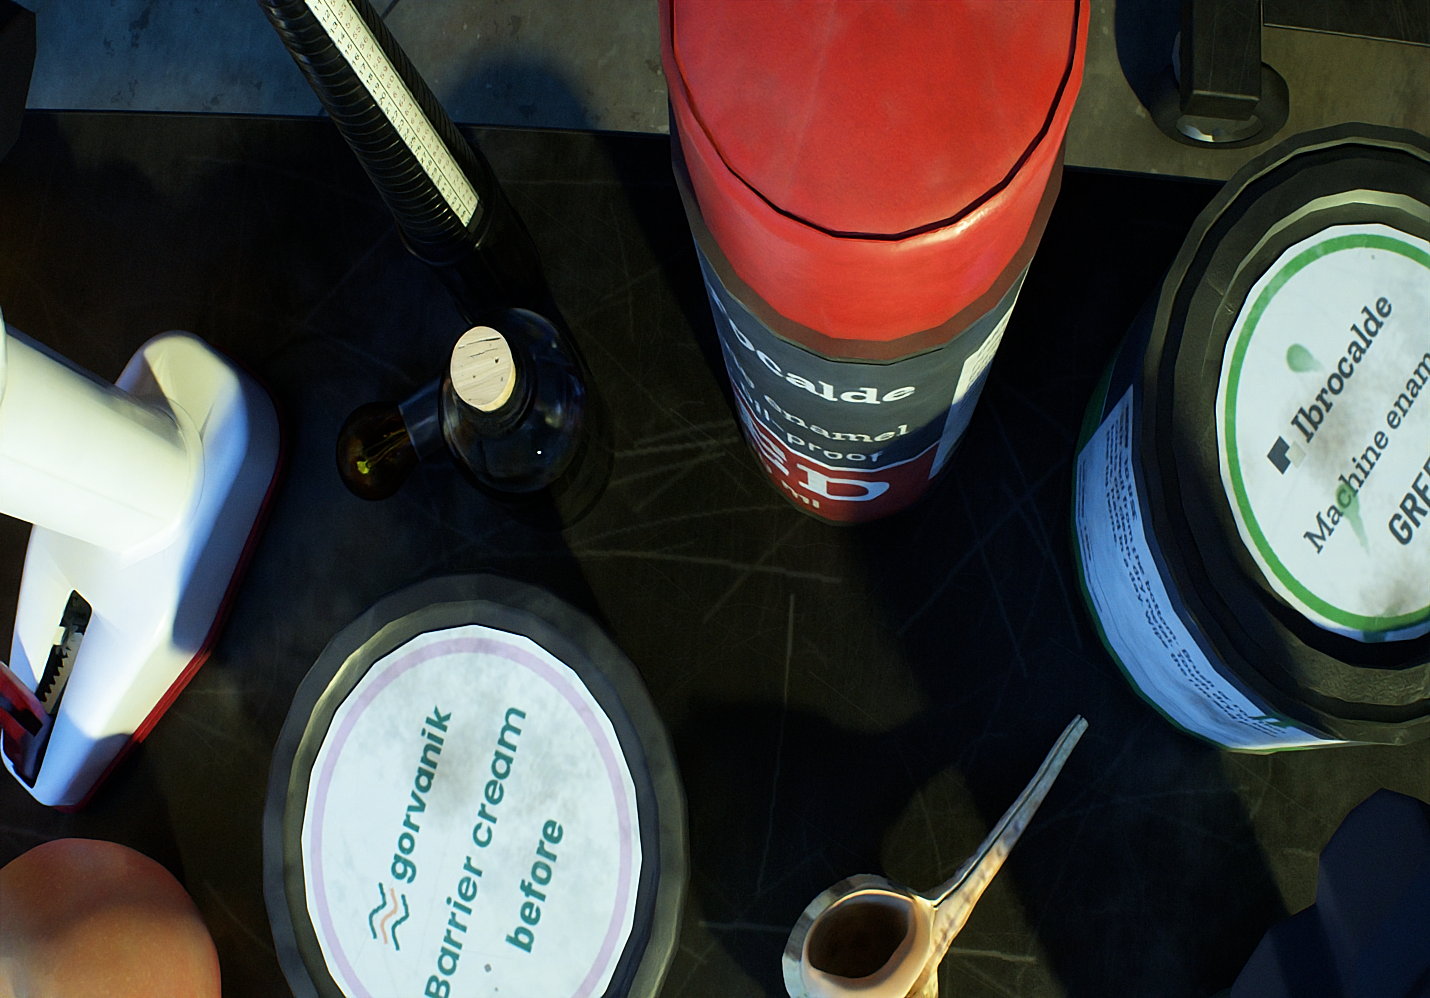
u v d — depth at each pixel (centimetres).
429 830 39.6
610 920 39.0
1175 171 144.1
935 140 23.7
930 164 23.6
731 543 47.3
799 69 23.9
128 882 41.8
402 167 36.1
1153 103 138.0
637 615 47.2
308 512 48.3
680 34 24.3
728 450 47.6
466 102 149.5
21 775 45.9
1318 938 8.1
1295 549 34.7
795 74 23.9
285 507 48.4
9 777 48.0
